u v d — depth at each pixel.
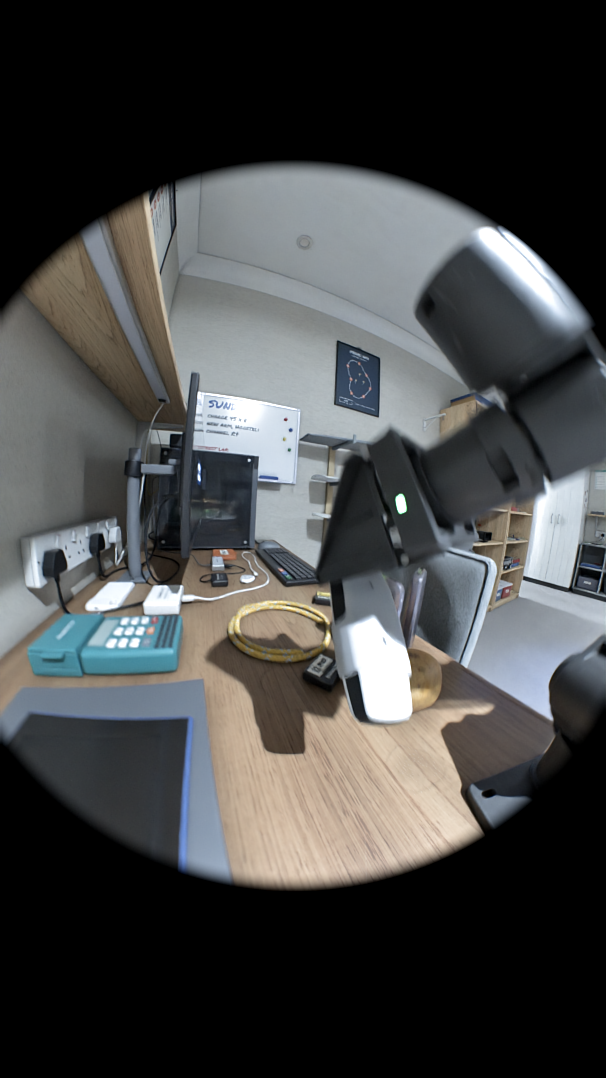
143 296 0.242
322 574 0.182
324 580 0.180
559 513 2.443
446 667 0.300
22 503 0.269
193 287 0.991
